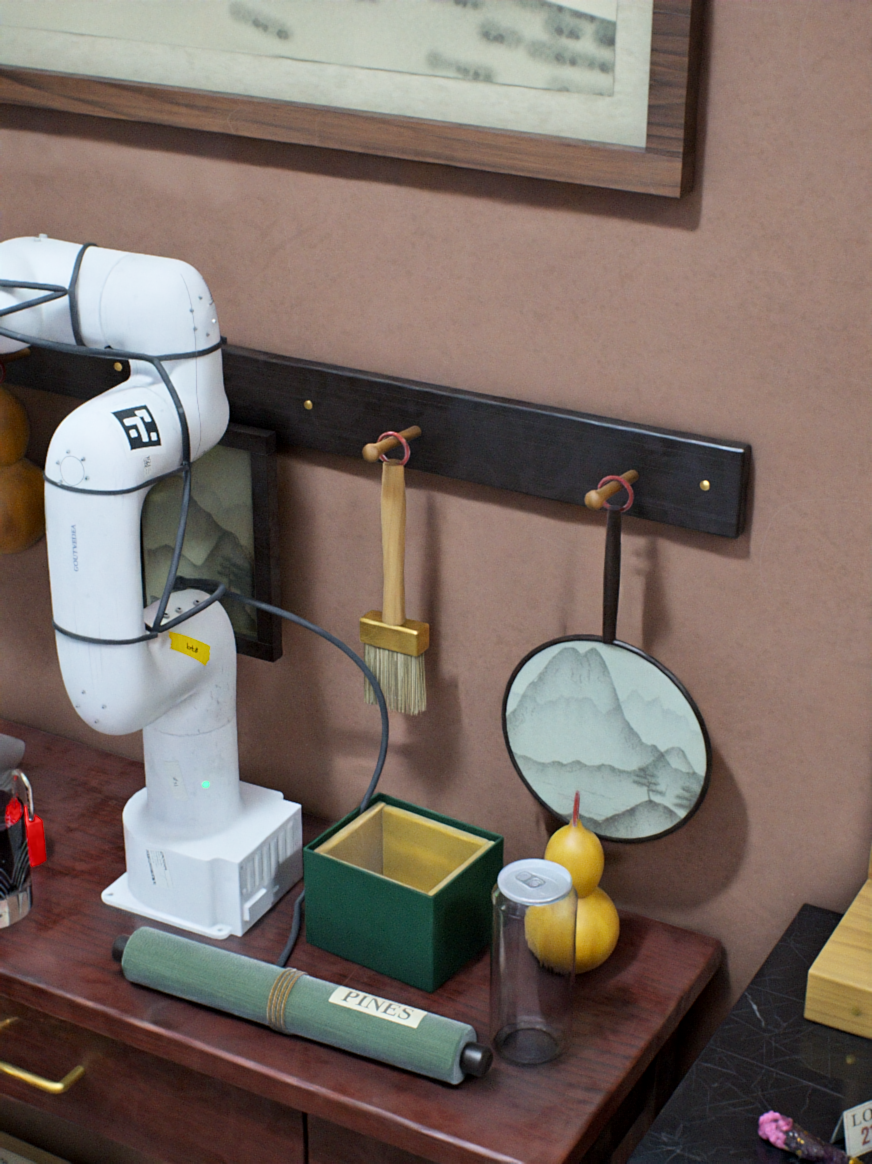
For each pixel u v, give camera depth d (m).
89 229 1.784
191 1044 1.603
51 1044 1.727
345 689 1.840
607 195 1.527
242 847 1.719
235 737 1.734
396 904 1.644
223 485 1.760
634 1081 1.595
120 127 1.725
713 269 1.508
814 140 1.432
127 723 1.599
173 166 1.714
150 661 1.588
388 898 1.647
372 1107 1.532
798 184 1.450
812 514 1.544
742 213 1.480
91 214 1.776
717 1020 1.775
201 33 1.638
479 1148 1.492
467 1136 1.503
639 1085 1.752
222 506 1.769
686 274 1.520
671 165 1.466
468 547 1.714
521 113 1.527
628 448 1.582
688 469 1.563
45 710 2.046
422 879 1.756
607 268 1.551
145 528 1.825
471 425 1.645
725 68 1.444
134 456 1.511
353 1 1.559
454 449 1.662
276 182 1.669
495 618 1.728
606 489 1.540
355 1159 1.595
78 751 2.014
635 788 1.660
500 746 1.778
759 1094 1.455
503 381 1.635
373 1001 1.575
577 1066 1.576
